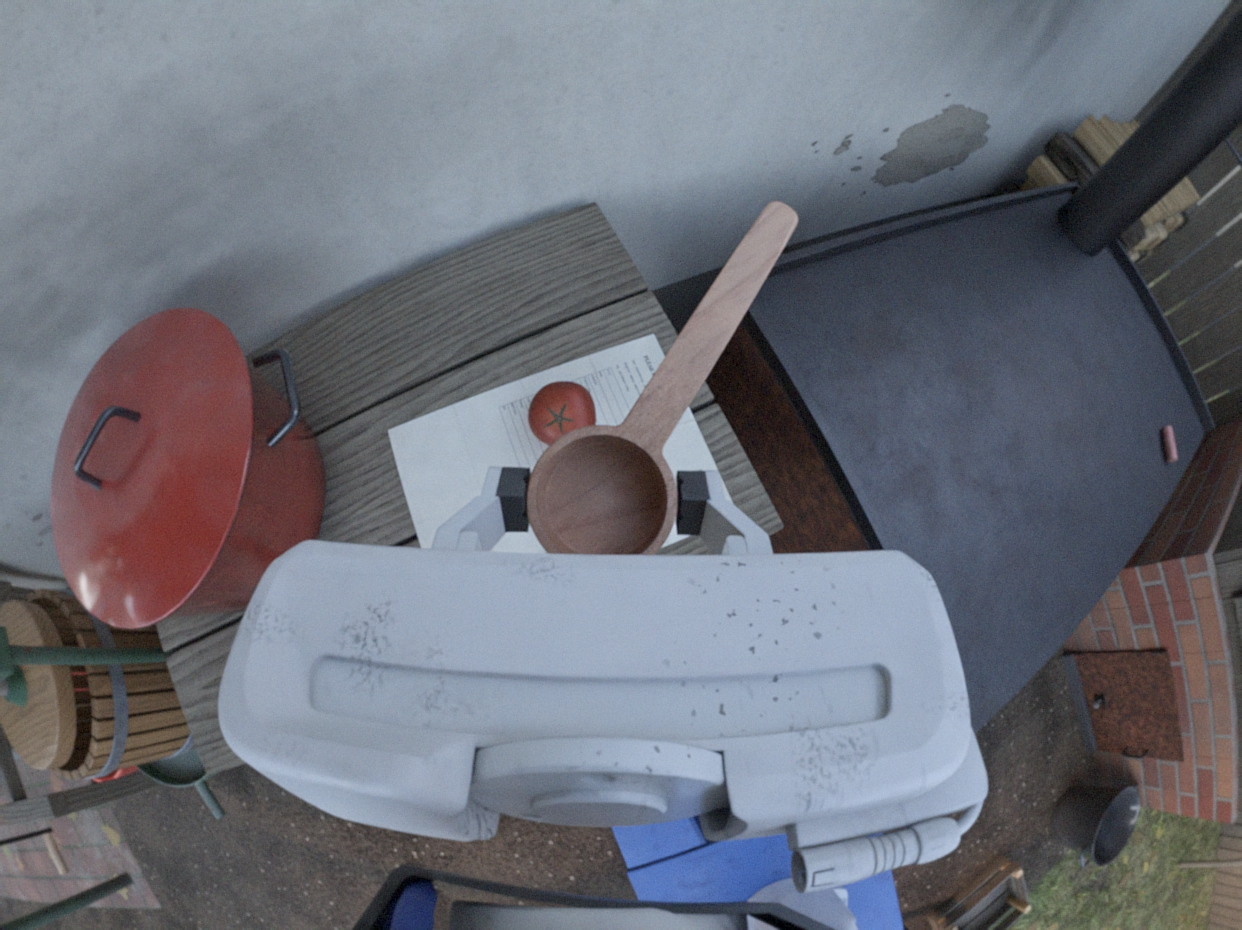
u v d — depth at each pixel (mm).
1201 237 860
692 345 178
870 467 526
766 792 92
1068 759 1083
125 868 776
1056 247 666
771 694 112
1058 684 1153
